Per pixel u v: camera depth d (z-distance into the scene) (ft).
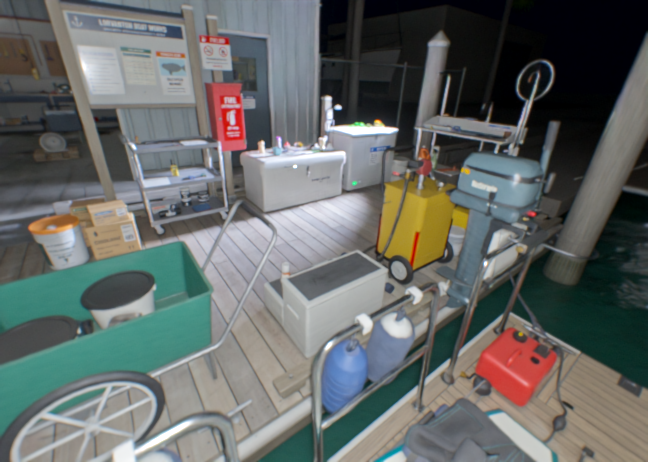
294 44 16.876
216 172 10.821
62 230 7.537
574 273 10.488
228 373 5.374
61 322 3.942
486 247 5.017
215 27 9.794
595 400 5.184
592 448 4.484
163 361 4.304
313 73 18.232
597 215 9.563
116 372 3.647
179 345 4.346
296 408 4.986
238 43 15.084
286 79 17.270
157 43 9.118
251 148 17.567
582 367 5.786
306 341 5.532
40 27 23.141
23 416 3.170
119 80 8.908
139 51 8.934
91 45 8.275
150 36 8.957
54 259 7.731
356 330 3.121
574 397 5.216
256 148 17.753
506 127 12.728
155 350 4.132
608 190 9.201
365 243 9.861
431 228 7.552
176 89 9.855
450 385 5.331
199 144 9.391
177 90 9.883
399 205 7.358
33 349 3.550
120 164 17.004
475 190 4.802
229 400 4.931
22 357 3.447
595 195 9.418
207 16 9.537
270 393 5.068
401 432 4.588
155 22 8.906
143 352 4.029
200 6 13.653
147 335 3.945
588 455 4.375
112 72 8.747
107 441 4.317
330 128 14.009
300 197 12.389
